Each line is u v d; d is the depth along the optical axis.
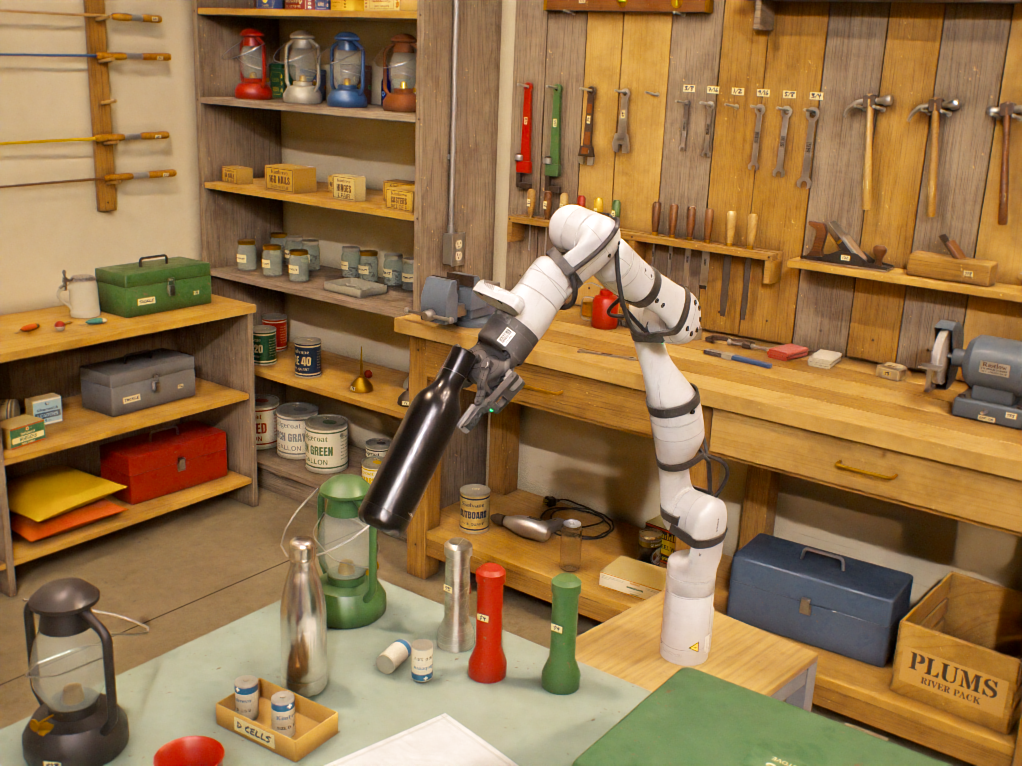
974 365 2.716
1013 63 2.842
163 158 4.174
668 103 3.448
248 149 4.423
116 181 3.937
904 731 2.827
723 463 2.039
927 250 3.067
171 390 4.024
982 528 3.154
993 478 2.536
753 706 1.528
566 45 3.625
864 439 2.680
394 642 1.817
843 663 3.010
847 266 3.112
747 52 3.262
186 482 4.125
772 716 1.506
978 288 2.883
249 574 3.749
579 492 3.997
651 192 3.549
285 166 4.104
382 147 4.227
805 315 3.321
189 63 4.182
